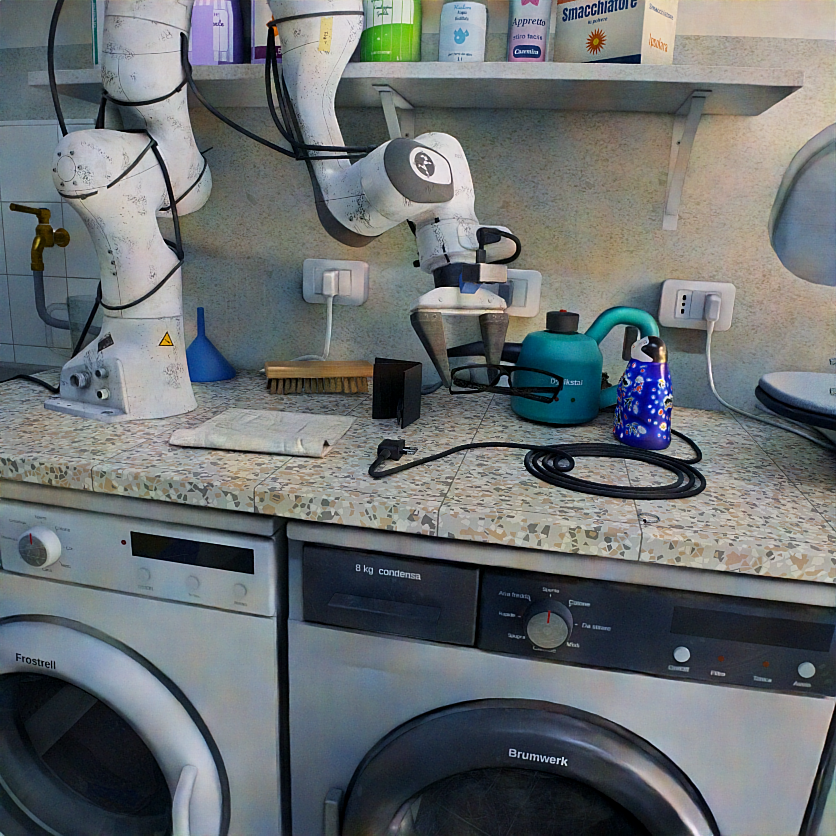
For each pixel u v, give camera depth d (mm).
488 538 706
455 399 1183
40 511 841
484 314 952
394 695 805
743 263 1164
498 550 734
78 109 1335
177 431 882
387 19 1023
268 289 1347
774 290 1164
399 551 756
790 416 788
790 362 1187
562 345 1010
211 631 836
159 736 837
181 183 969
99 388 987
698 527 694
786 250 893
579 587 722
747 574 695
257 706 851
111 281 948
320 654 812
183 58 897
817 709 706
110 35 864
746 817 753
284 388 1164
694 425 1084
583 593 722
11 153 1379
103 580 847
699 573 697
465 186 931
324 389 1181
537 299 1210
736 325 1190
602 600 720
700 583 696
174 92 908
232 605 816
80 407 995
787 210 842
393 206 873
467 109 1193
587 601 724
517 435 987
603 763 722
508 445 910
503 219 1227
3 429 908
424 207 888
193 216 1342
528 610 729
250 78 1019
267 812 892
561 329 1034
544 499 752
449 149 931
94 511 836
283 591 834
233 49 1108
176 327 1001
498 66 947
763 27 1070
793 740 719
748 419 1137
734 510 742
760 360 1196
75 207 880
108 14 861
